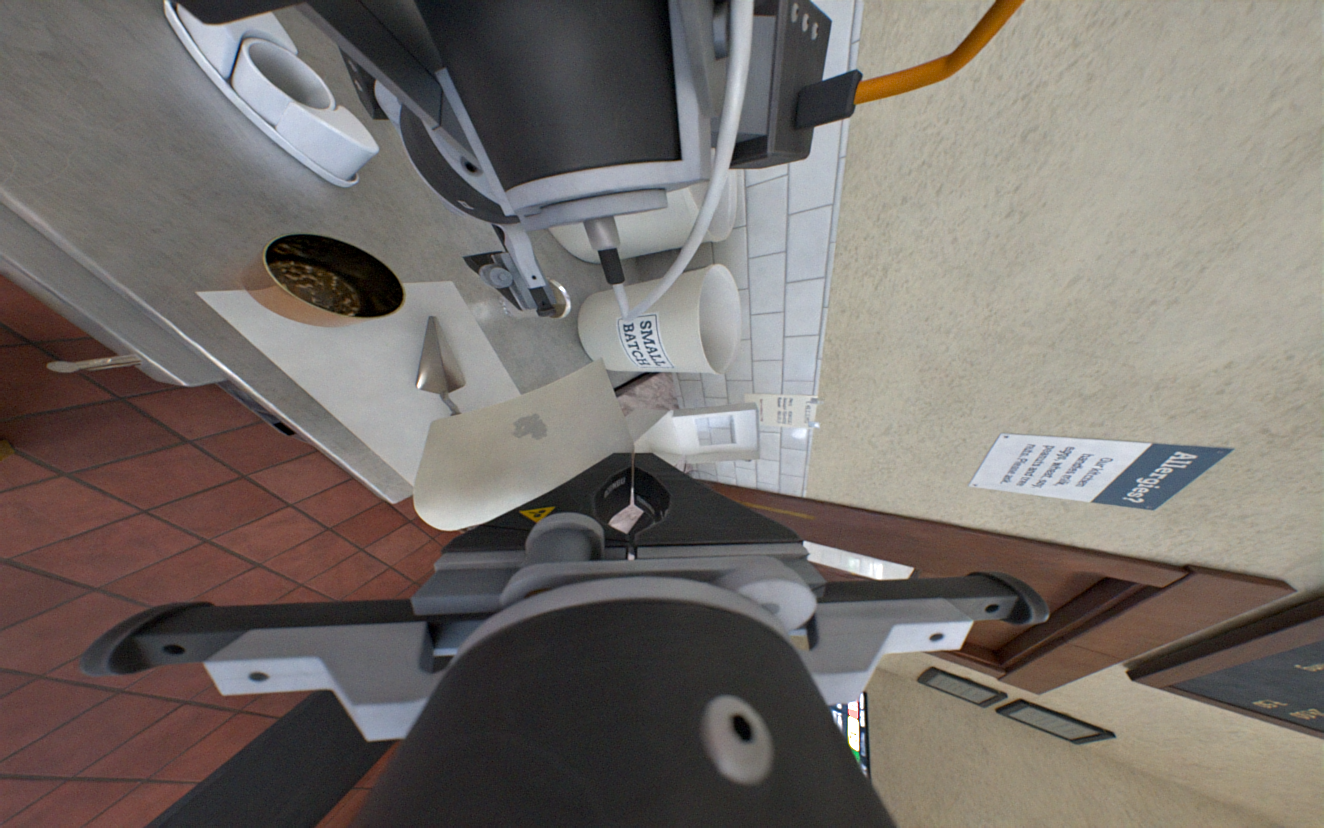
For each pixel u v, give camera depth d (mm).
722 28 60
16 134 179
